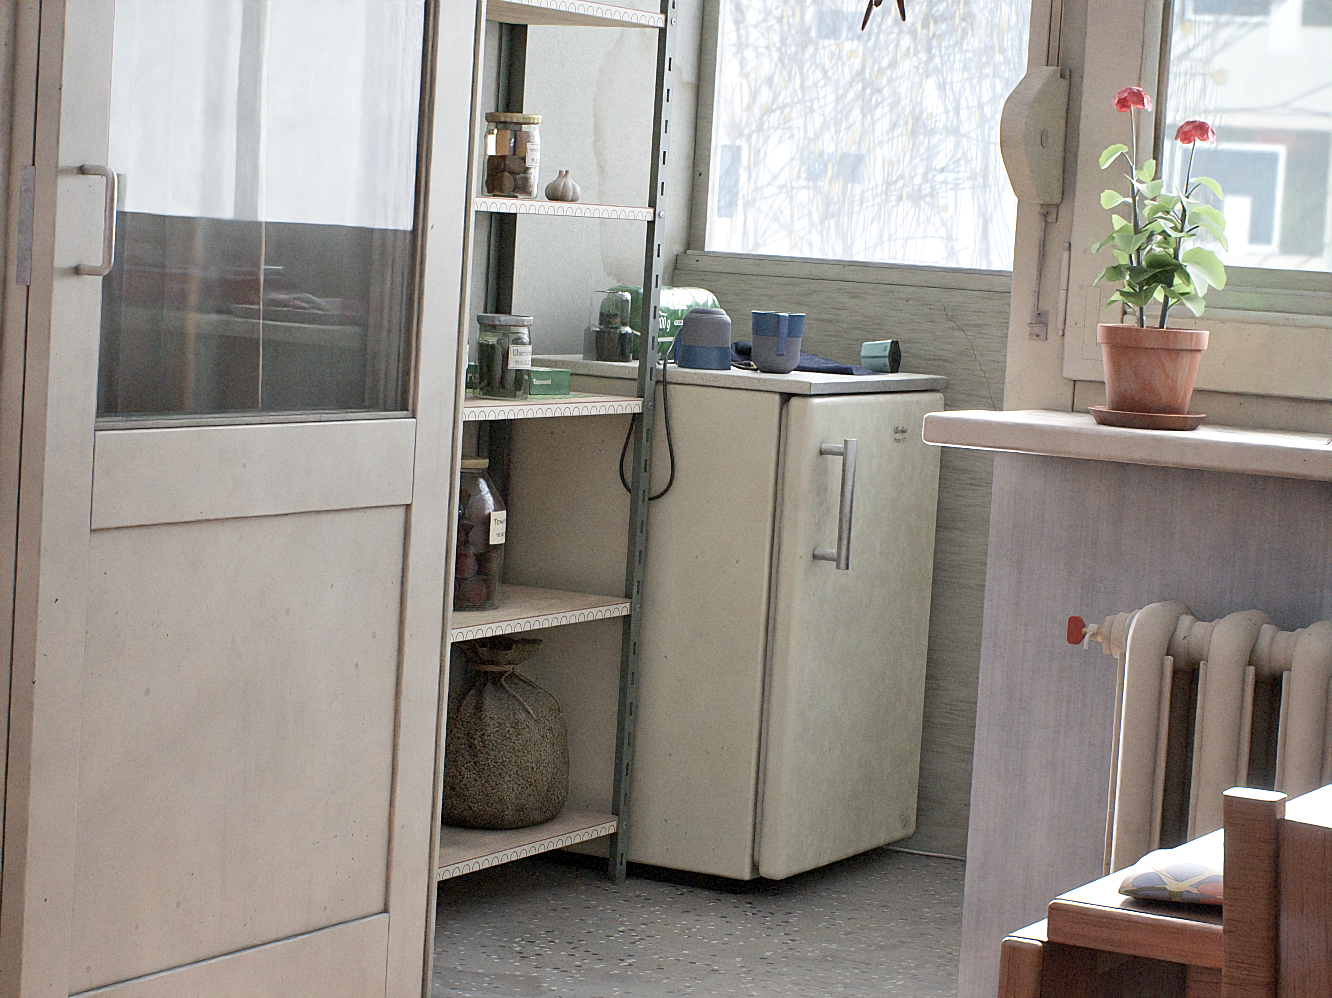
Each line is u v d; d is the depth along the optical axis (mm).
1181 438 3597
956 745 5863
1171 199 3717
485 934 5021
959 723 5858
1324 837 1535
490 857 5088
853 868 5713
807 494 5314
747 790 5381
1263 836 1550
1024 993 1764
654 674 5452
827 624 5421
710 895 5412
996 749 3877
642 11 5260
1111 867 3637
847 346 5927
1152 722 3607
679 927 5154
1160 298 3774
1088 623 3816
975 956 3902
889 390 5563
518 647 5328
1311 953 1555
